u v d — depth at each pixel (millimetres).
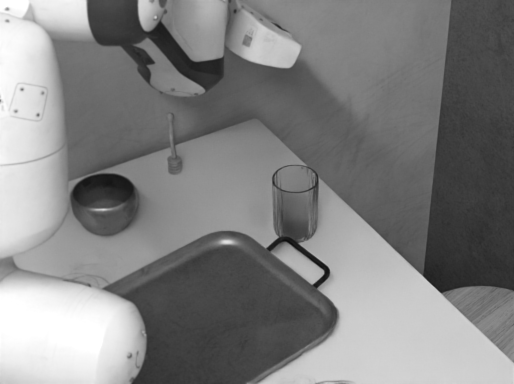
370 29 2003
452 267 2392
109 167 1811
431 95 2197
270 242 1685
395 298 1612
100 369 1009
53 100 952
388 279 1642
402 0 2013
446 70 2175
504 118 2078
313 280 1628
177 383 1456
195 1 1346
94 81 1707
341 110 2067
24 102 927
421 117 2214
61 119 969
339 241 1698
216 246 1661
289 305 1581
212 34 1359
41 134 947
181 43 1279
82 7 956
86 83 1700
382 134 2170
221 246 1663
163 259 1610
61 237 1658
